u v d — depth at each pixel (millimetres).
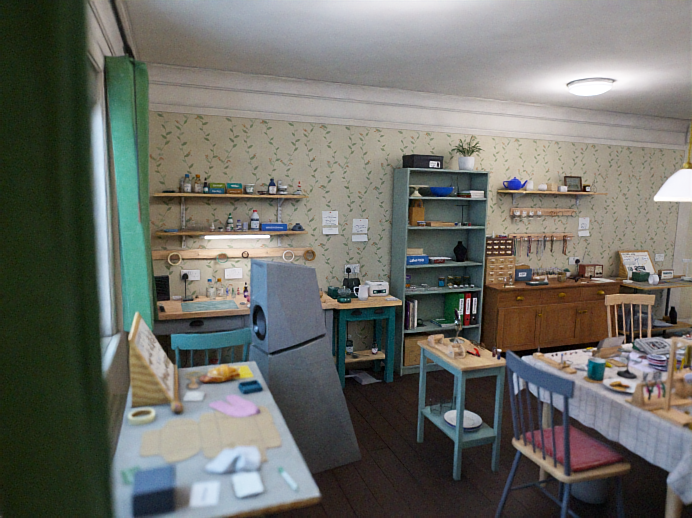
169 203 3776
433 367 4508
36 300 635
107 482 842
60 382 664
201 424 1824
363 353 4366
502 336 4553
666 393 1995
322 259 4281
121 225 2487
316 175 4163
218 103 3809
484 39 2844
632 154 5412
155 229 3765
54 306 650
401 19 2548
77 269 720
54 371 658
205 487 1440
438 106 4467
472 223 4673
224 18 2586
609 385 2295
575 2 2283
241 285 4057
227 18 2585
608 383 2315
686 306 6059
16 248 615
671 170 5659
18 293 622
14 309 622
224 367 2233
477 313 4633
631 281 5177
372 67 3518
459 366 2680
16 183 607
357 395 3924
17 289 621
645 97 4354
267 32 2797
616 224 5463
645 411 2039
